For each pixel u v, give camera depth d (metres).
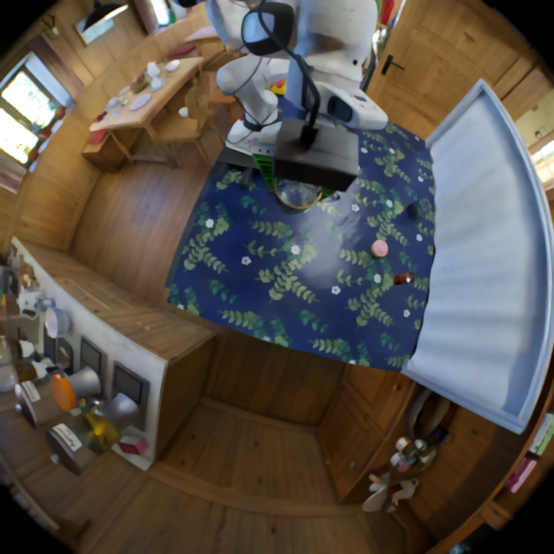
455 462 0.354
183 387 0.883
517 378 0.157
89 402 0.534
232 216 0.694
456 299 0.497
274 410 1.425
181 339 1.006
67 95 0.648
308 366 1.474
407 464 0.446
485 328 0.333
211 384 1.451
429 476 0.429
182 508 0.353
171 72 1.009
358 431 0.833
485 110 0.279
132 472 0.423
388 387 0.799
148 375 0.610
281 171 0.146
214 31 1.162
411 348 0.635
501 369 0.222
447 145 0.606
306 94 0.153
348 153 0.129
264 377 1.463
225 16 0.191
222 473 0.668
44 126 0.632
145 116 0.954
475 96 0.295
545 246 0.135
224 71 0.316
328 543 0.245
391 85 0.905
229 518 0.375
